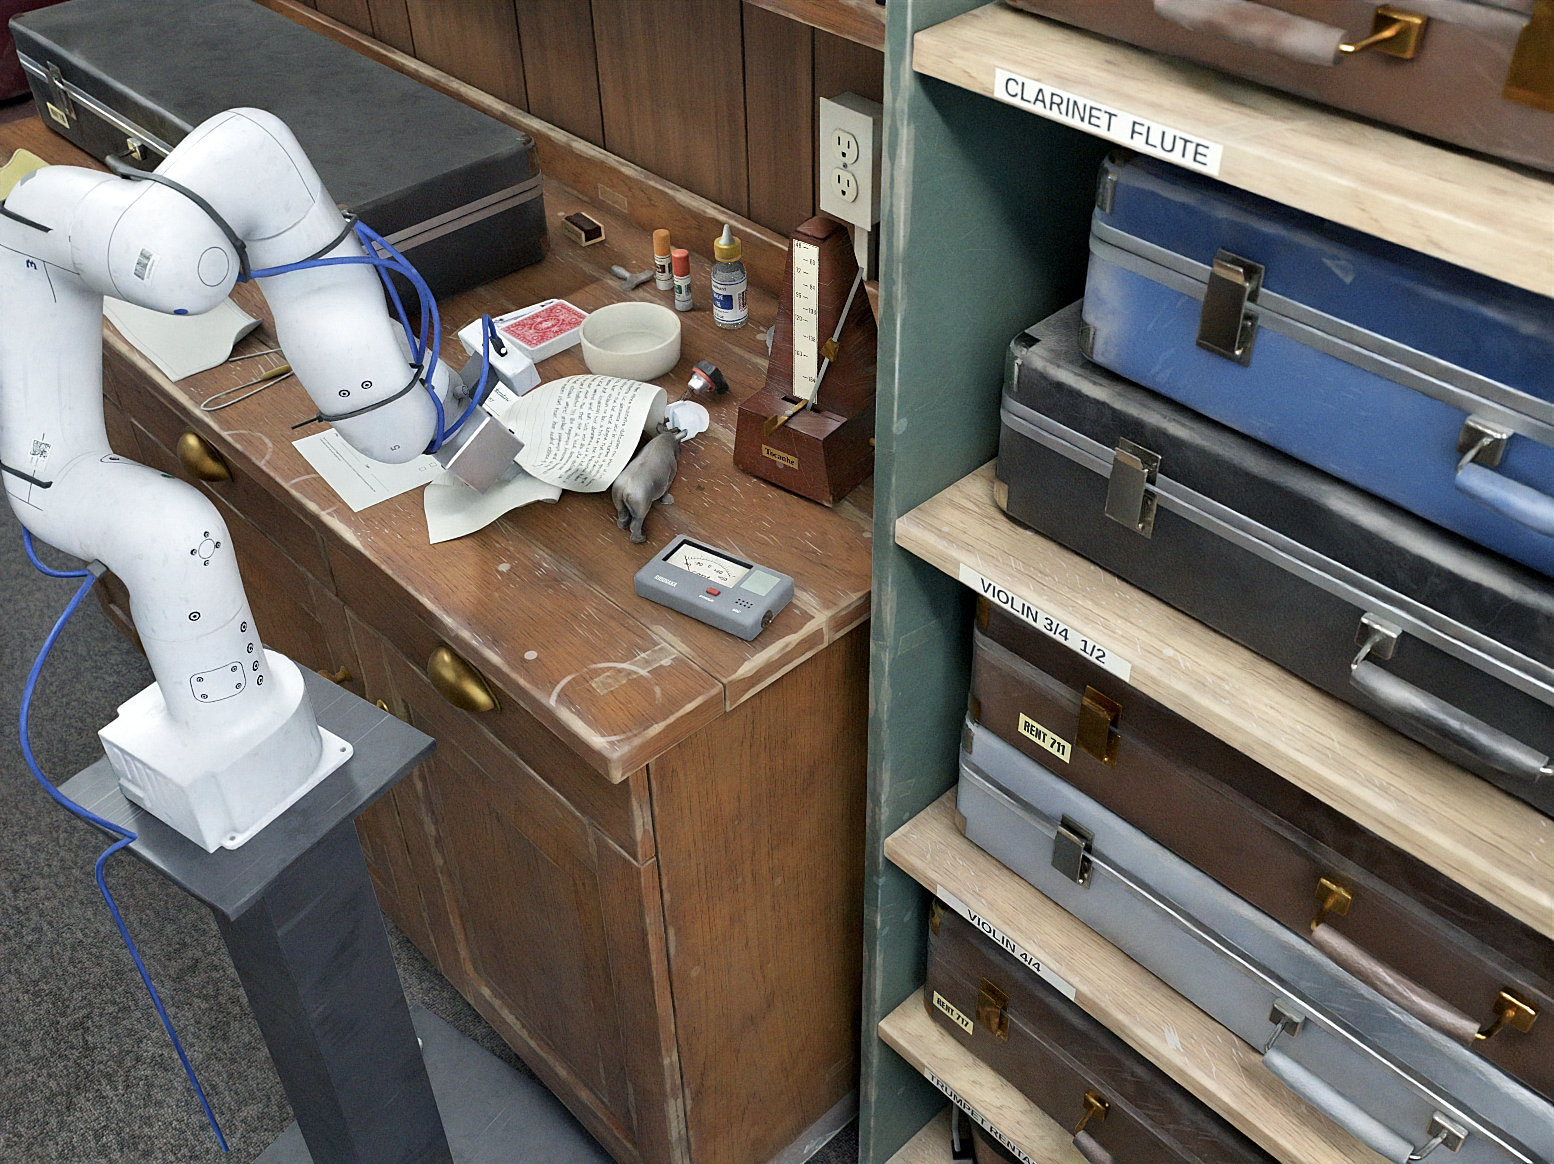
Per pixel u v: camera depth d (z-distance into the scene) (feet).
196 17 6.478
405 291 5.379
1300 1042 3.753
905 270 3.300
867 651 4.532
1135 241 3.065
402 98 5.795
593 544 4.474
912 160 3.145
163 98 5.834
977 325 3.588
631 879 4.332
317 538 5.003
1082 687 3.741
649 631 4.180
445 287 5.491
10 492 3.656
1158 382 3.192
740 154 5.412
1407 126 2.512
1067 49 2.885
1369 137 2.560
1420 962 3.338
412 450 4.020
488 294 5.610
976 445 3.832
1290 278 2.842
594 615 4.233
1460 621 2.873
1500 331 2.587
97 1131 6.274
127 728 3.921
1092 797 3.925
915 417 3.587
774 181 5.342
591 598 4.289
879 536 3.791
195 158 3.356
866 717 4.711
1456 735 2.791
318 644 5.599
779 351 4.521
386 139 5.517
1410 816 2.977
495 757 4.709
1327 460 2.966
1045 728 3.925
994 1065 4.877
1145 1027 3.991
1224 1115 3.859
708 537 4.492
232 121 3.425
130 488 3.551
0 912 7.139
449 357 5.283
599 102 5.902
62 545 3.648
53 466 3.629
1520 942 3.109
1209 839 3.657
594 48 5.769
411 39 6.729
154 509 3.513
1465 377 2.668
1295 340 2.895
